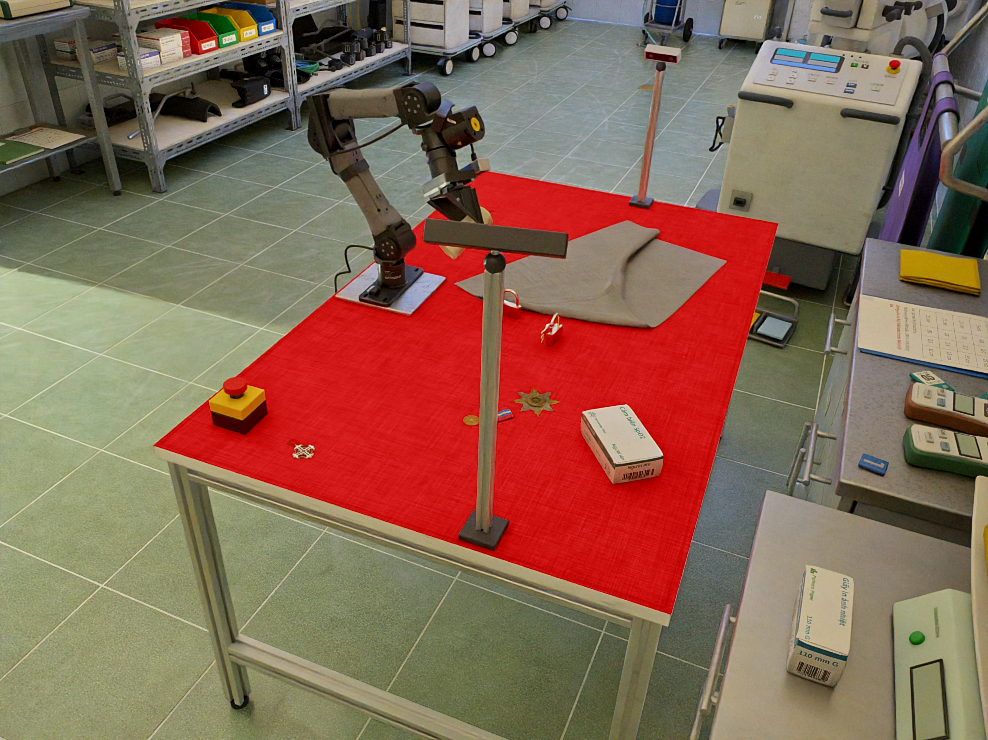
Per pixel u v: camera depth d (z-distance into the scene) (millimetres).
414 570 2140
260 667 1658
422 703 1820
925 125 5617
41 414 2626
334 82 5319
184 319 3144
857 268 3355
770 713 850
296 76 4932
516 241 950
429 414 1478
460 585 2104
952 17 4383
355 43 5535
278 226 3878
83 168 4398
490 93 5884
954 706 802
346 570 2132
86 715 1767
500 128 5226
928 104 2149
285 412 1467
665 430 1464
